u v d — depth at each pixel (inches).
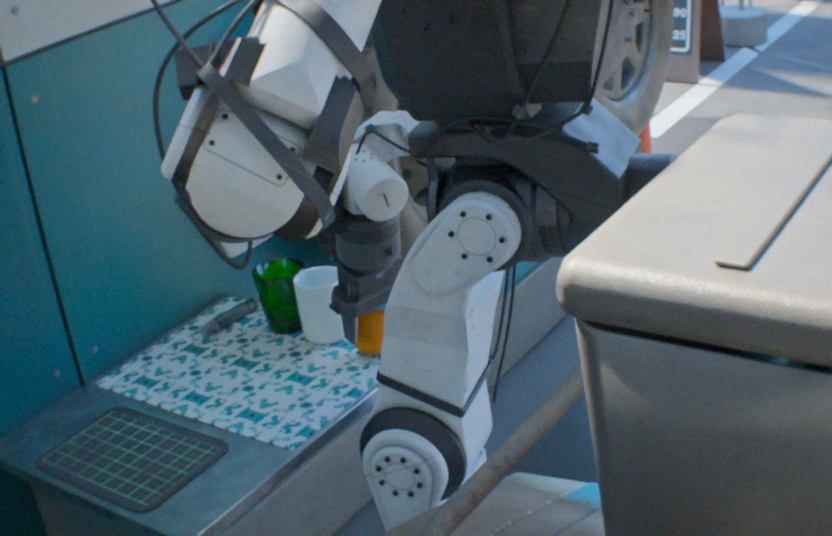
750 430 27.30
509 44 43.16
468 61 44.21
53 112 61.29
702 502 29.28
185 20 68.62
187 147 32.26
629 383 28.80
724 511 29.00
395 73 45.76
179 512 53.34
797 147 33.81
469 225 48.22
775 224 28.38
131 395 64.03
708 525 29.54
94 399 64.26
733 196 30.85
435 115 46.83
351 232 59.19
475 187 48.36
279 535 83.64
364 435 56.64
